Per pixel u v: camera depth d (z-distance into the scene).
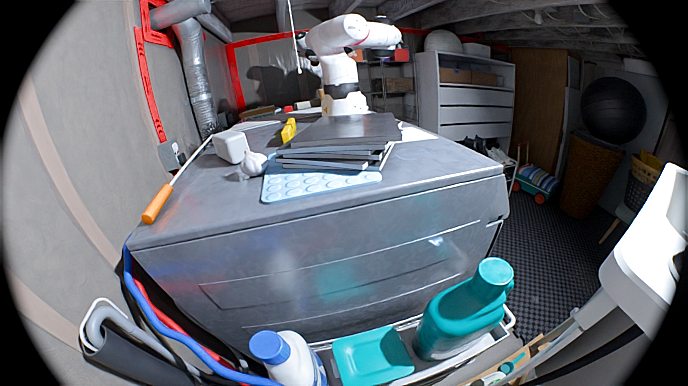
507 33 1.447
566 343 0.087
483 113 1.715
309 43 0.609
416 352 0.405
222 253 0.296
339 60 0.591
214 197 0.339
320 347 0.456
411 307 0.521
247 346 0.480
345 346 0.394
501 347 0.746
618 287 0.055
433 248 0.396
